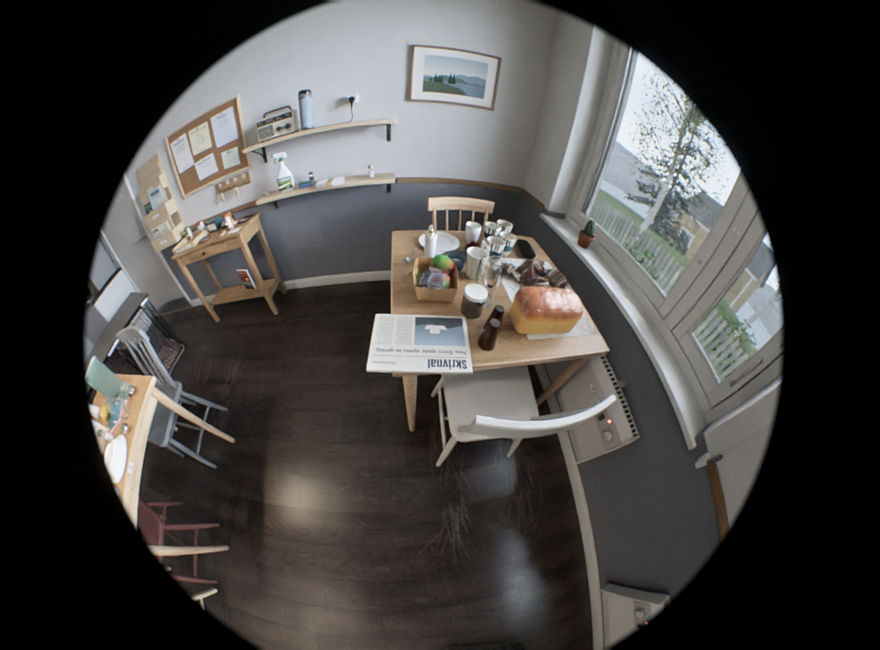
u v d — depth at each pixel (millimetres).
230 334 1498
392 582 707
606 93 504
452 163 1250
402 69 696
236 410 1139
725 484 211
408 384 736
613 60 322
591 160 844
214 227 1062
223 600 352
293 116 728
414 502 989
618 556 542
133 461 263
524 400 889
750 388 236
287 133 801
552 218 1203
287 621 424
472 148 1167
